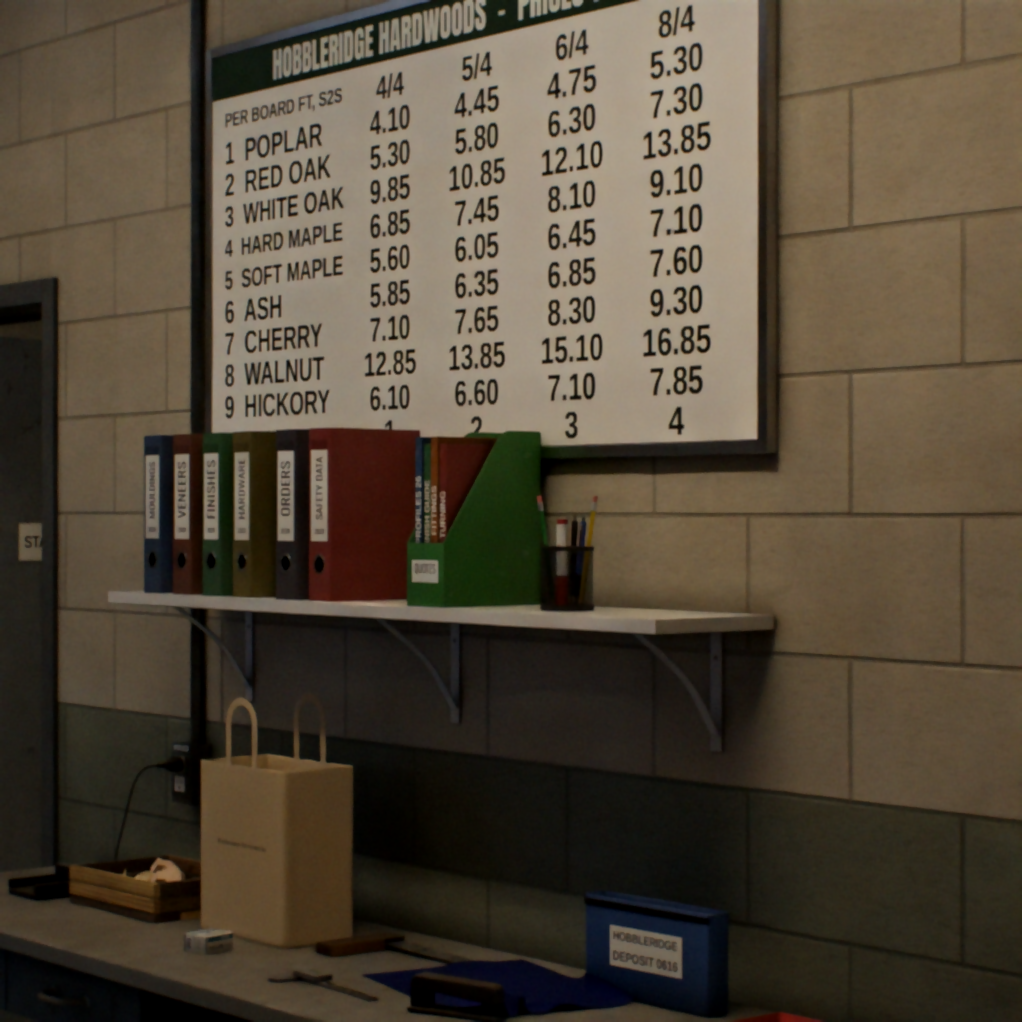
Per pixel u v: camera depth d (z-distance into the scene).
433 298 4.131
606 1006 3.557
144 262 4.894
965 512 3.264
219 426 4.645
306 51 4.422
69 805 5.127
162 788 4.841
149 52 4.880
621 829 3.793
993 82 3.227
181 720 4.786
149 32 4.880
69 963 4.023
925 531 3.317
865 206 3.402
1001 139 3.217
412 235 4.176
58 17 5.165
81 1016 4.101
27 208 5.270
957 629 3.274
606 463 3.820
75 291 5.109
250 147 4.563
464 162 4.066
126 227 4.949
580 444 3.839
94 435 5.048
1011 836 3.204
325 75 4.376
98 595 5.035
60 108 5.158
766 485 3.550
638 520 3.763
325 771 4.083
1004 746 3.213
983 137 3.240
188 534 4.352
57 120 5.168
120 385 4.967
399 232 4.205
